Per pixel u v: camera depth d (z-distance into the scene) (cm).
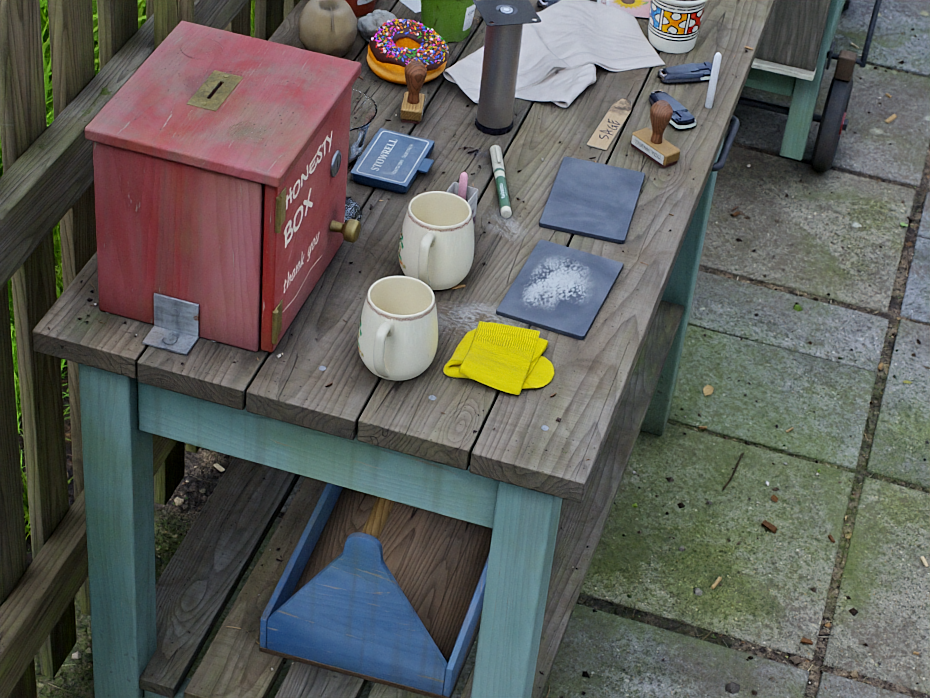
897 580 298.7
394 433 194.1
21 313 224.1
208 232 193.7
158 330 202.4
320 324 206.1
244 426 206.9
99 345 200.2
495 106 235.7
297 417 196.5
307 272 206.0
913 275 362.6
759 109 404.5
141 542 223.1
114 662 233.9
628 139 240.0
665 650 282.9
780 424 325.3
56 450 242.9
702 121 244.9
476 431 194.7
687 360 336.6
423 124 238.7
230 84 198.1
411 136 233.6
